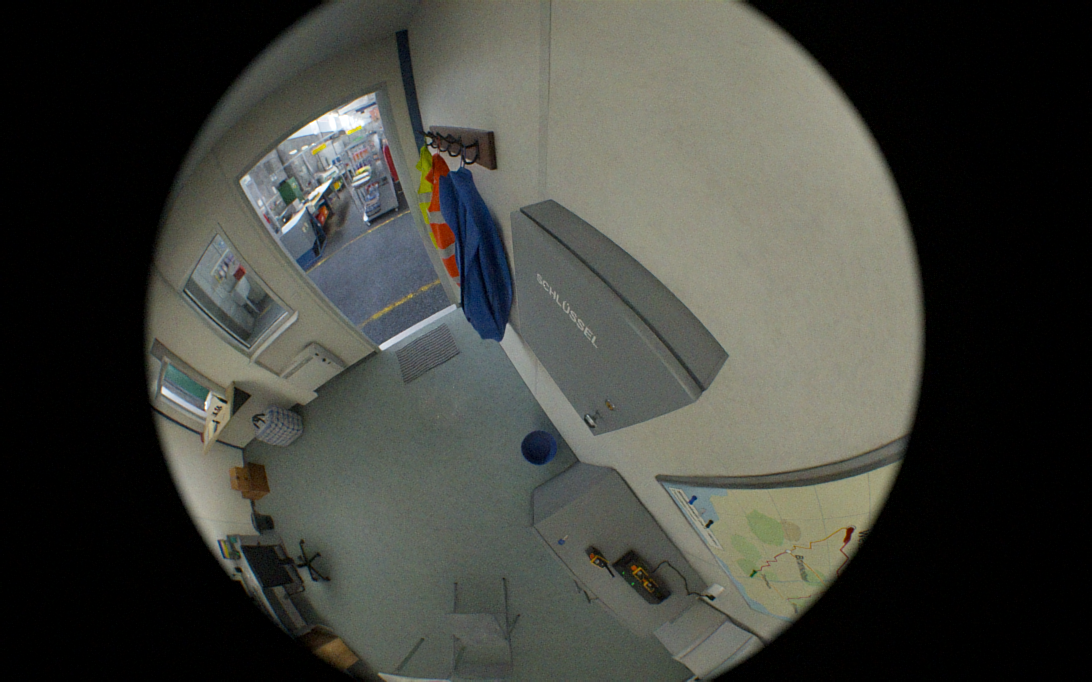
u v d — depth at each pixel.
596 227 0.294
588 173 0.244
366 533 1.001
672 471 0.391
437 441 1.541
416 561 0.952
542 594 0.865
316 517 0.922
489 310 0.859
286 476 1.046
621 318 0.218
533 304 0.433
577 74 0.141
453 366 1.887
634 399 0.265
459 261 0.680
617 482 0.716
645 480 0.552
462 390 1.776
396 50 0.308
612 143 0.185
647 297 0.226
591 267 0.252
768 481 0.136
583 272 0.245
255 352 0.829
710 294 0.186
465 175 0.441
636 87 0.111
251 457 0.943
